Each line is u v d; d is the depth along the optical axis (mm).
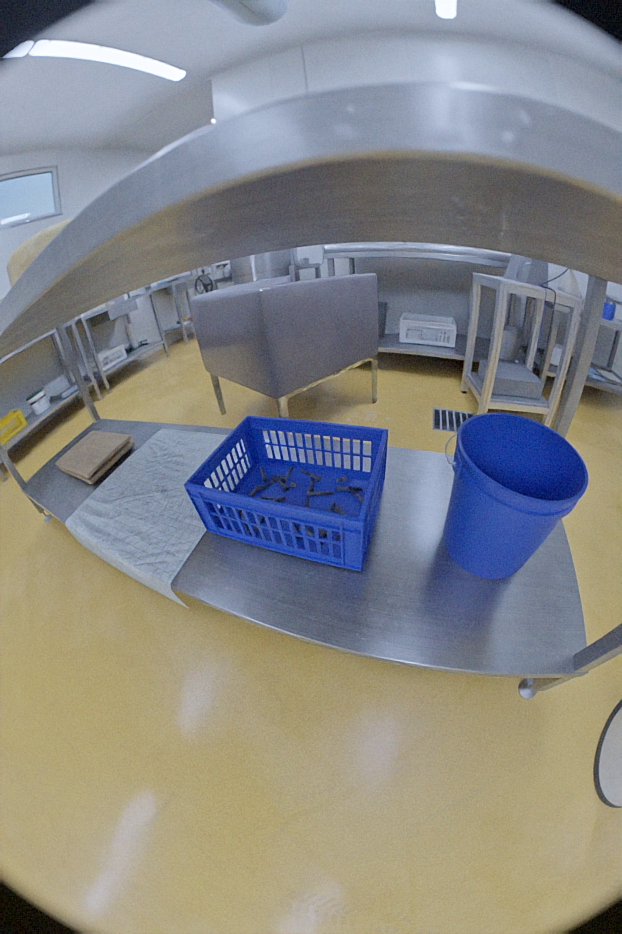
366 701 565
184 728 505
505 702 491
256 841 283
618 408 1524
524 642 419
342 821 330
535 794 271
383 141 63
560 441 477
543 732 395
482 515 456
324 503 745
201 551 667
